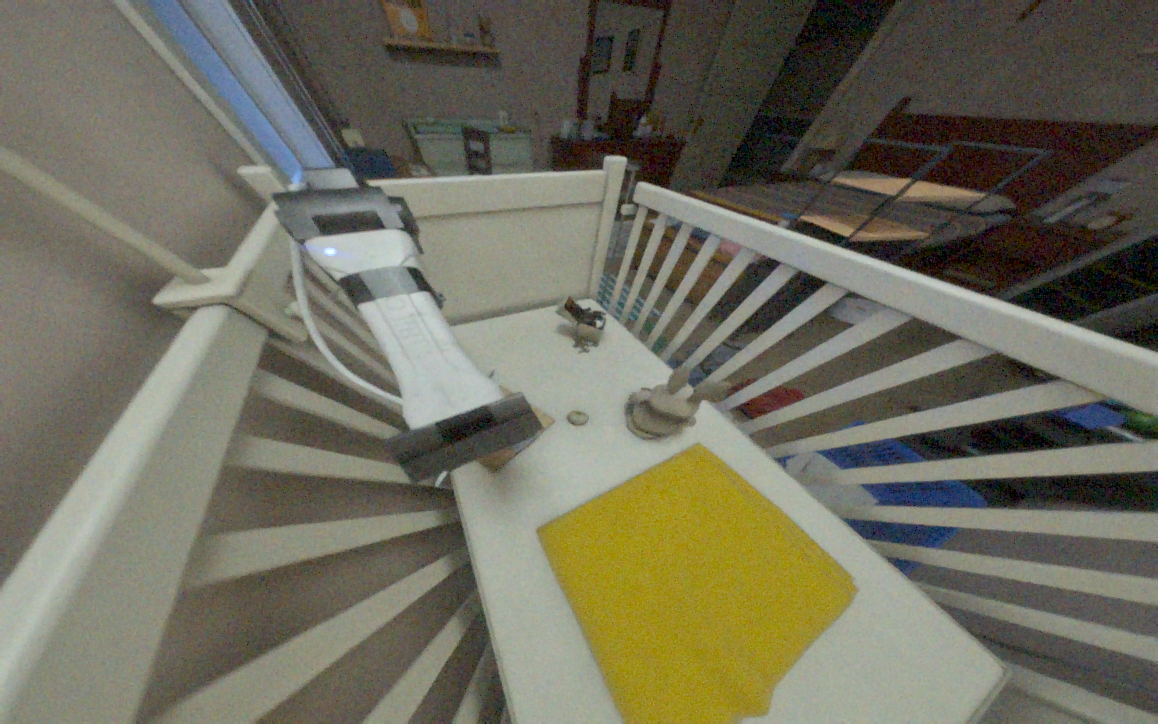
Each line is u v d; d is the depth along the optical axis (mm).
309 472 251
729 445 579
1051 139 1637
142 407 160
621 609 378
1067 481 798
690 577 406
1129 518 269
